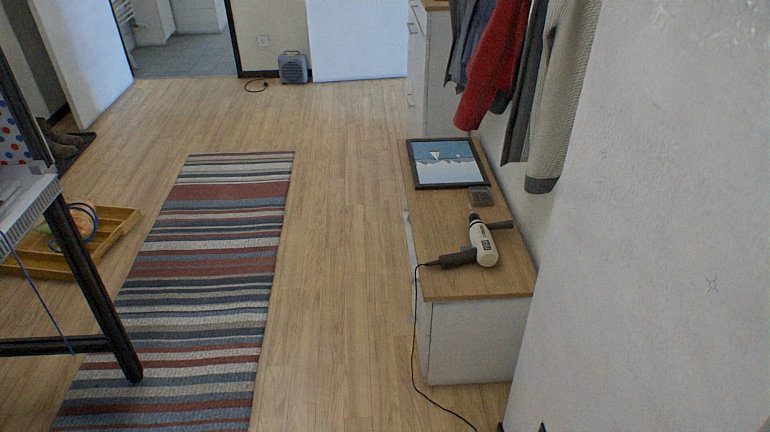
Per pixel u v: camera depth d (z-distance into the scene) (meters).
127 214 2.641
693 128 0.632
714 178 0.599
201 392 1.782
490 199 1.921
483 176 2.027
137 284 2.222
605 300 0.883
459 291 1.532
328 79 4.112
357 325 2.030
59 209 1.370
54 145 3.136
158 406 1.739
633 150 0.773
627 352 0.816
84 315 2.089
